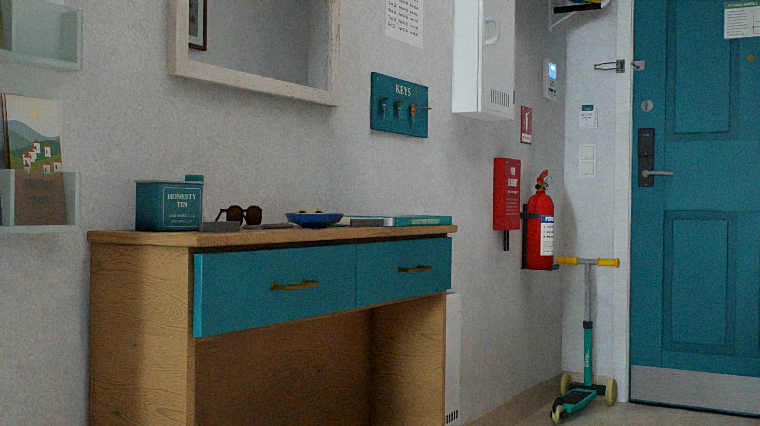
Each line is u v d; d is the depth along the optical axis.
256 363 1.903
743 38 3.570
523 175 3.464
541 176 3.443
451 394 2.689
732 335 3.601
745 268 3.565
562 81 3.900
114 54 1.556
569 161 3.930
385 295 1.924
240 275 1.471
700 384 3.650
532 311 3.584
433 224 2.136
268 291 1.541
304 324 2.066
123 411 1.453
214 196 1.804
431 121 2.713
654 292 3.745
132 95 1.596
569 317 3.929
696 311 3.665
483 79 2.806
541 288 3.682
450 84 2.835
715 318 3.628
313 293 1.669
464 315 2.963
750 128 3.556
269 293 1.544
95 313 1.486
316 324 2.112
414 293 2.050
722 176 3.609
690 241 3.677
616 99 3.812
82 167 1.496
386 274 1.927
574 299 3.918
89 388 1.493
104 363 1.475
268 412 1.944
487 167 3.127
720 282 3.618
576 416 3.534
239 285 1.469
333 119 2.207
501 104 2.955
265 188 1.958
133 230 1.528
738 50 3.591
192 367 1.395
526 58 3.475
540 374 3.687
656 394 3.739
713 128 3.632
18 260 1.385
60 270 1.458
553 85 3.709
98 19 1.523
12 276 1.375
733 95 3.600
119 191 1.572
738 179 3.579
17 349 1.385
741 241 3.573
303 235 1.624
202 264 1.385
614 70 3.830
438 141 2.760
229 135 1.844
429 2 2.688
